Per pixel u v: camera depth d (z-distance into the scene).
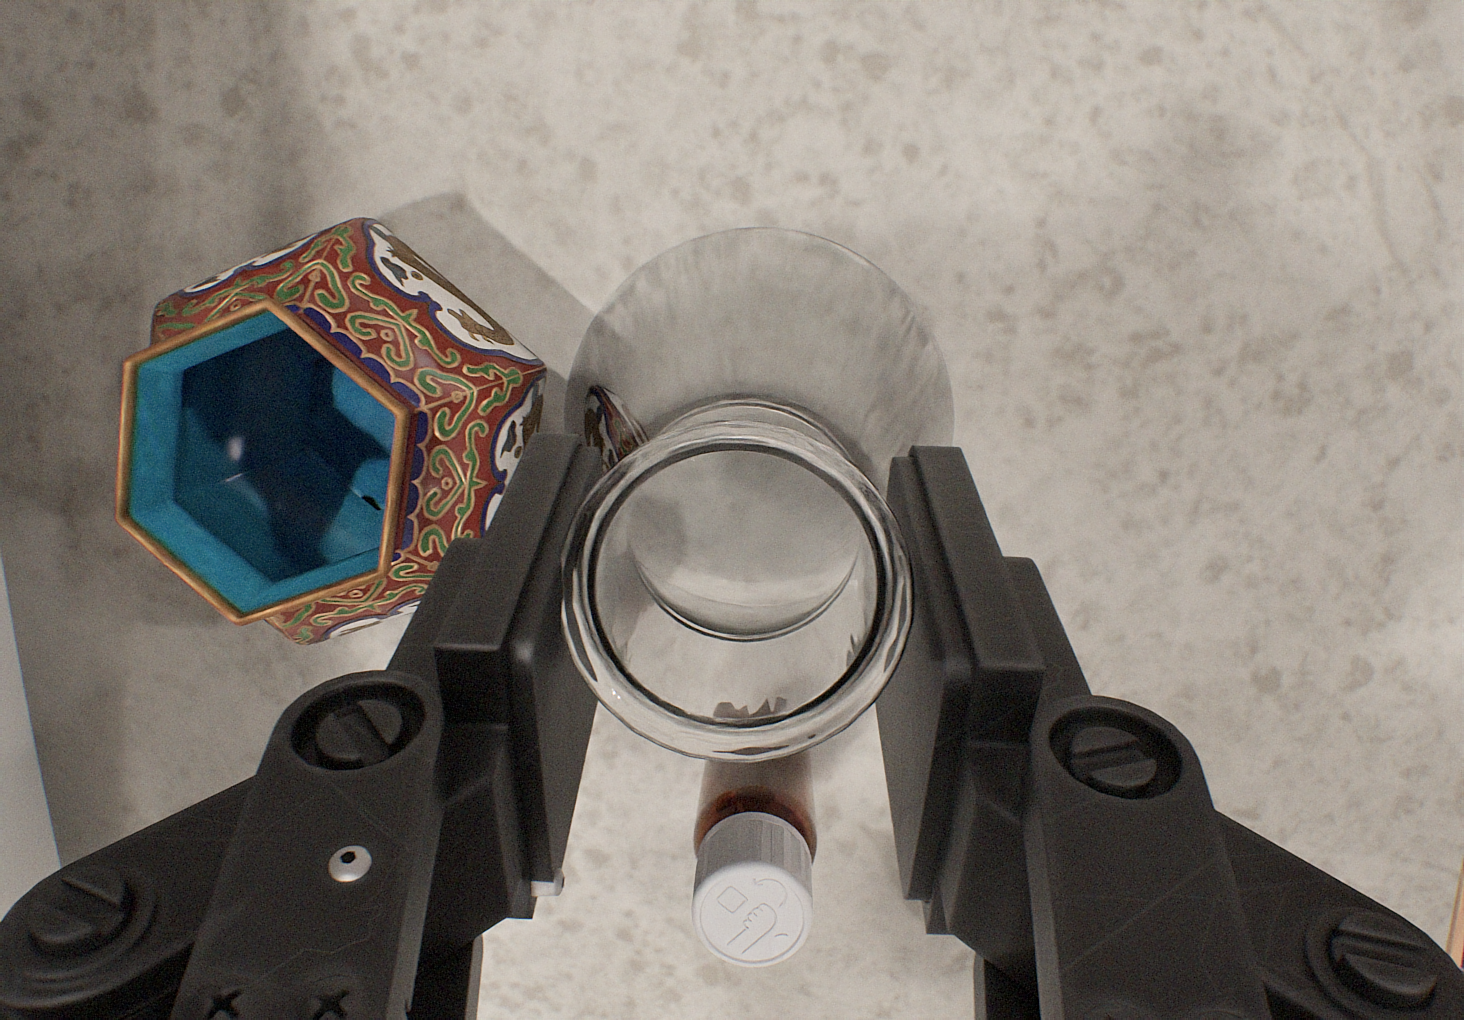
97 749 0.238
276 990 0.052
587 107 0.202
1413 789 0.226
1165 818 0.065
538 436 0.106
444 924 0.077
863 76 0.198
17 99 0.205
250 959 0.054
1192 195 0.200
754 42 0.198
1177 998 0.053
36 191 0.210
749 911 0.172
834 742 0.229
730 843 0.177
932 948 0.239
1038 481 0.214
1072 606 0.220
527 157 0.204
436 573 0.097
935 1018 0.243
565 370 0.213
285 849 0.061
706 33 0.198
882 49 0.197
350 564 0.166
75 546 0.227
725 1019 0.246
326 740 0.070
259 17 0.200
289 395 0.209
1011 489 0.215
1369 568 0.215
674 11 0.197
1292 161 0.198
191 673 0.232
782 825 0.184
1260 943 0.062
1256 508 0.213
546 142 0.204
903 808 0.094
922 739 0.085
